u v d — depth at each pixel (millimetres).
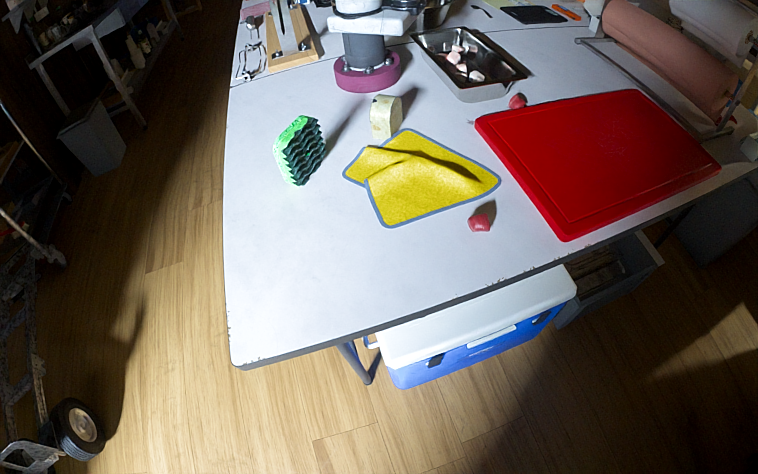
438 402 1058
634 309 1195
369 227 560
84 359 1120
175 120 2116
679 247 1344
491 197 587
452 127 702
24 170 1700
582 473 878
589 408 1001
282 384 1104
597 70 860
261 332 460
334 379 1114
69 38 1327
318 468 940
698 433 878
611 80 829
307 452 970
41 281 1361
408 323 833
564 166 599
